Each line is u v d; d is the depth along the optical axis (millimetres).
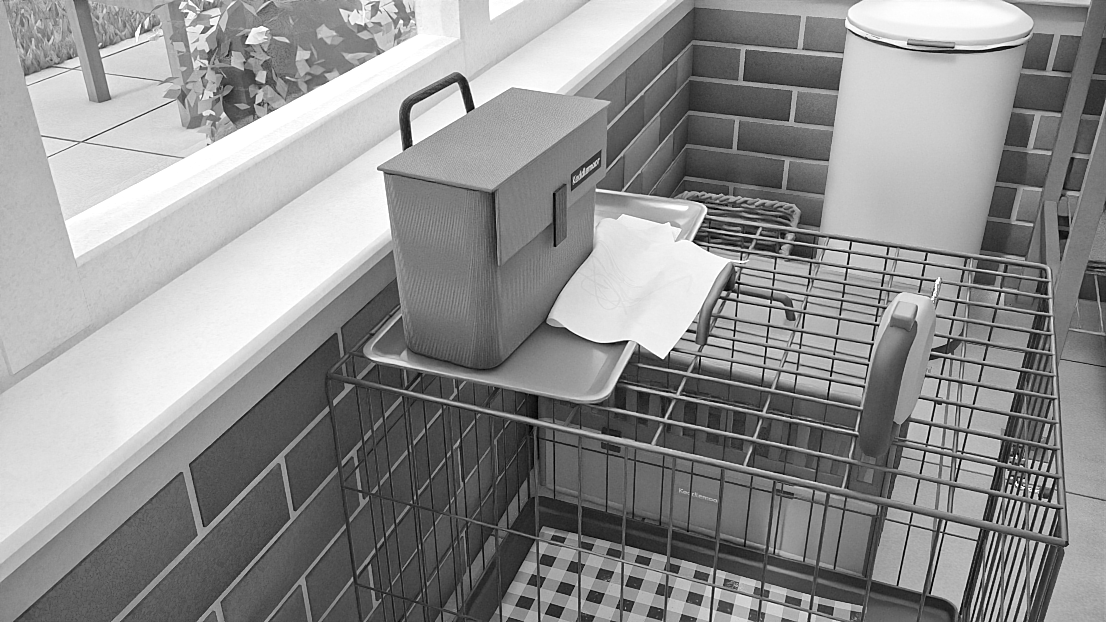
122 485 752
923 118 1663
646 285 1048
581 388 903
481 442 1392
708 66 2129
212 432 840
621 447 1484
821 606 1355
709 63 2126
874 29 1654
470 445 1357
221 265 942
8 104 734
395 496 1170
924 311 810
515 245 880
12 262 760
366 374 1064
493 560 1412
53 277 798
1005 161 2003
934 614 1349
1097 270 1673
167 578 815
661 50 1896
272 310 869
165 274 917
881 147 1717
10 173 745
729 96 2143
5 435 721
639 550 1447
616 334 965
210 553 859
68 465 691
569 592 1380
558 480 1567
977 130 1675
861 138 1741
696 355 957
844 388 1307
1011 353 1911
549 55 1521
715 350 1388
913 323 794
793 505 1403
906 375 796
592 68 1480
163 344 823
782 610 1349
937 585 1405
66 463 693
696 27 2101
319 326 964
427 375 1198
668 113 2027
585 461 1526
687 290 1012
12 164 745
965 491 1574
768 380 1323
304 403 954
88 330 844
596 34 1618
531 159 875
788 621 1333
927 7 1665
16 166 749
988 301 2079
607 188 1731
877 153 1726
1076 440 1682
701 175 2249
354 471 1018
